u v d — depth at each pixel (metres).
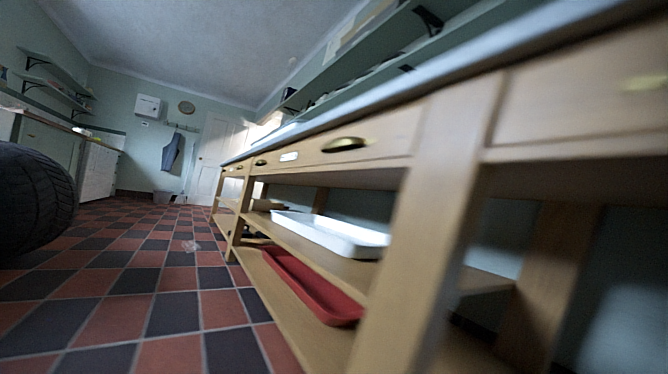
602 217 0.294
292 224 0.531
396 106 0.233
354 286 0.240
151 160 2.225
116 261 0.642
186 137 2.317
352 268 0.304
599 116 0.112
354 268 0.305
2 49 1.115
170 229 1.116
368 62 0.826
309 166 0.386
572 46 0.126
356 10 1.029
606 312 0.297
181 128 2.268
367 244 0.338
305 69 1.471
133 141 2.138
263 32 1.281
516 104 0.143
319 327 0.356
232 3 1.106
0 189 0.400
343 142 0.279
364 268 0.311
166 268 0.641
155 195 2.017
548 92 0.131
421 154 0.192
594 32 0.118
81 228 0.920
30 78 1.238
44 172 0.492
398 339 0.176
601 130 0.110
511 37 0.135
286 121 1.324
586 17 0.111
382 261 0.205
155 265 0.651
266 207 0.873
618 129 0.106
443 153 0.175
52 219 0.498
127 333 0.365
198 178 2.303
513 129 0.142
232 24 1.251
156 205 1.901
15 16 1.143
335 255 0.361
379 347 0.189
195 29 1.335
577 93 0.120
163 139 2.236
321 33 1.225
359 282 0.254
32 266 0.544
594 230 0.289
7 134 0.803
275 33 1.275
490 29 0.439
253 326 0.430
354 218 0.764
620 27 0.112
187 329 0.394
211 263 0.729
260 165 0.649
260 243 0.846
